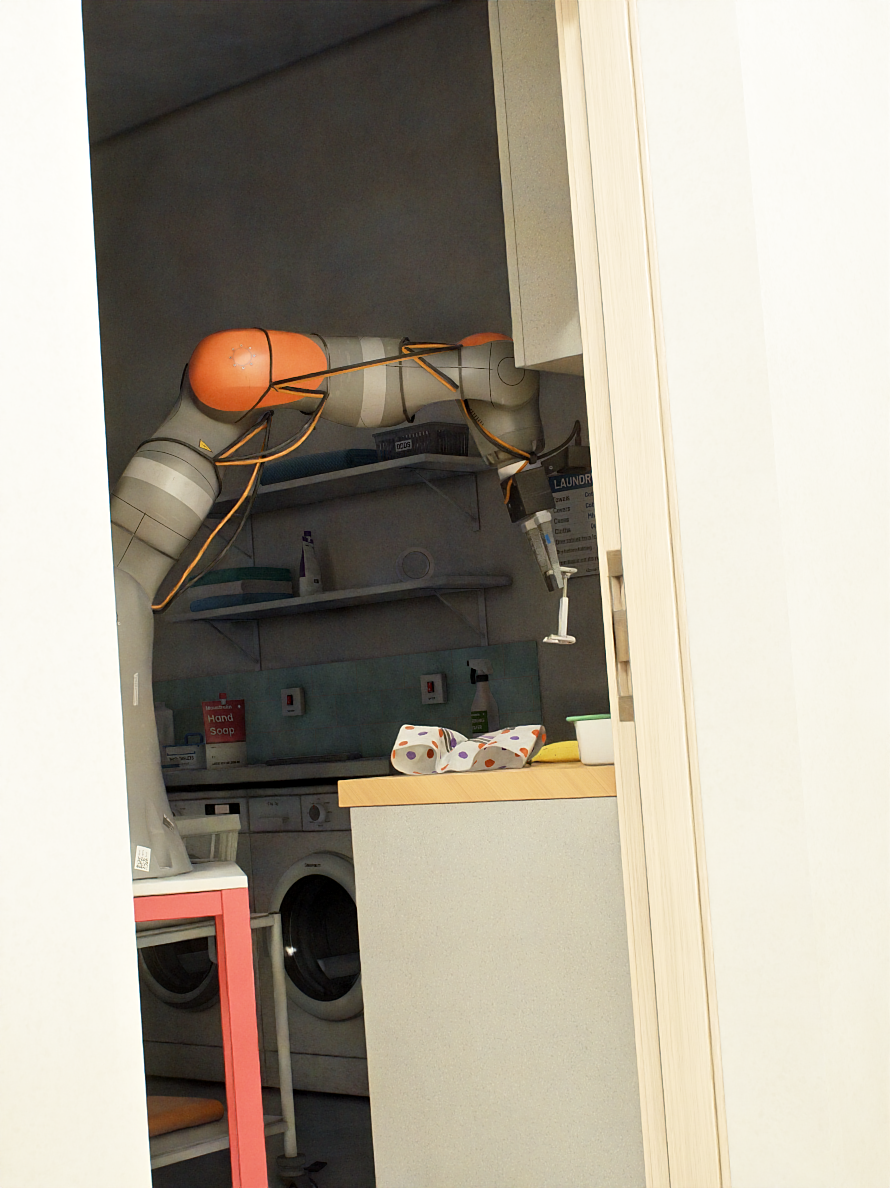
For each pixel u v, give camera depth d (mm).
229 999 2648
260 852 5630
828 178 2332
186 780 5756
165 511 2835
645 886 2312
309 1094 5530
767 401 2194
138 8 5810
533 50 2752
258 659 6484
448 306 5936
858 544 2297
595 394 2364
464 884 2714
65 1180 1416
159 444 2870
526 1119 2638
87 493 1493
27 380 1463
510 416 2996
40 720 1441
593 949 2564
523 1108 2641
